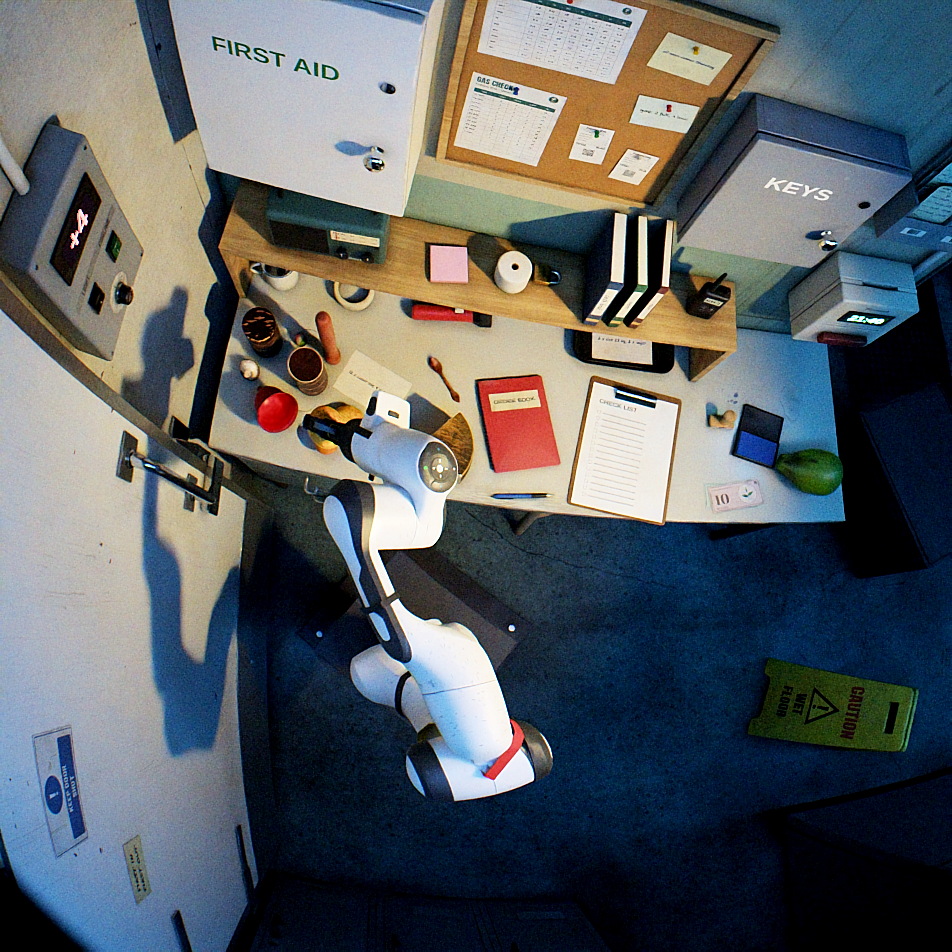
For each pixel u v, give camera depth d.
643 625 1.912
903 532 2.154
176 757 0.516
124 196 0.728
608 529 2.058
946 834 1.253
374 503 0.743
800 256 1.354
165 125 0.847
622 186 1.260
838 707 1.693
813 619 2.174
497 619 1.701
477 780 0.619
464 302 1.280
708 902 1.341
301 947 0.483
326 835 0.986
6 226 0.408
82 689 0.331
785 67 1.061
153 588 0.633
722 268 1.570
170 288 0.946
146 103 0.761
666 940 1.188
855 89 1.114
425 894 1.001
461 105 1.045
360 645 1.076
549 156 1.171
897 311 1.532
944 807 1.485
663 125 1.127
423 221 1.324
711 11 0.939
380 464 0.816
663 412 1.607
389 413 0.898
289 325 1.261
